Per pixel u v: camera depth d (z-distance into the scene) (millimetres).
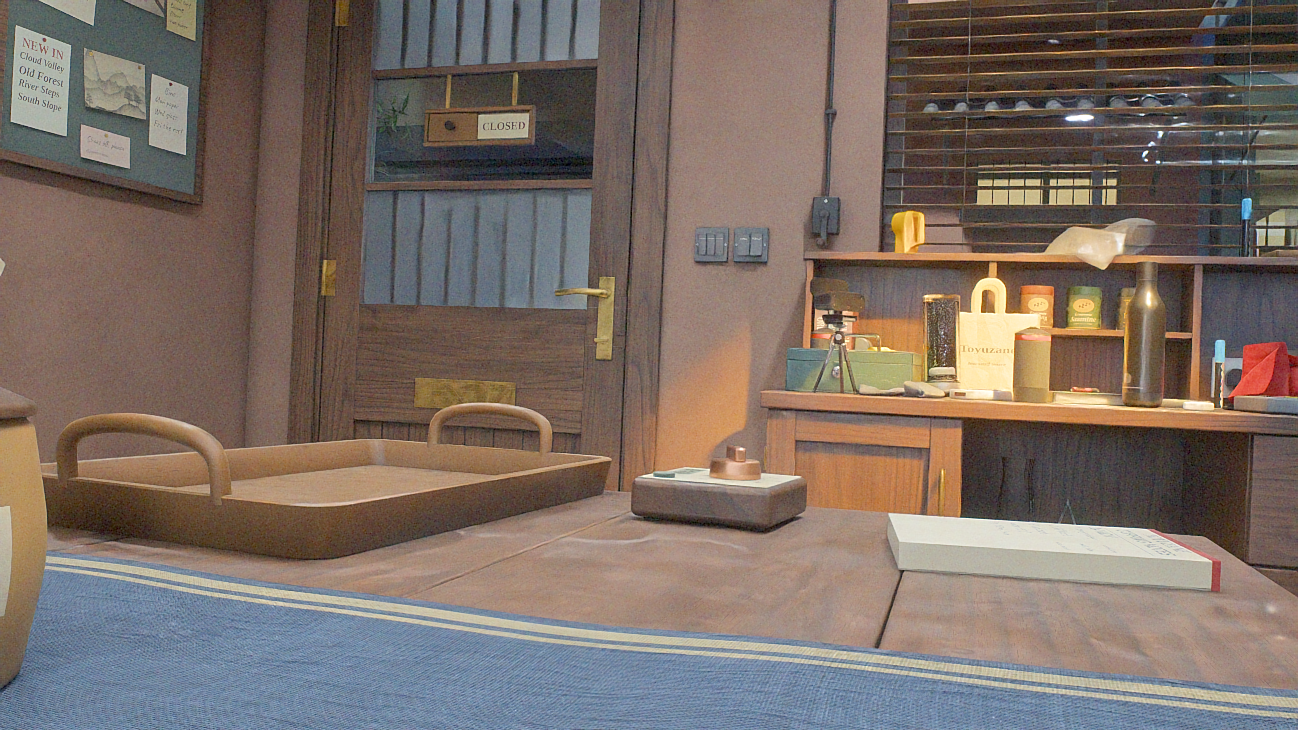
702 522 623
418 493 526
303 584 417
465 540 537
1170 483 2278
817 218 2507
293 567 449
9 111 2206
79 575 406
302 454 758
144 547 477
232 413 2953
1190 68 2331
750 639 357
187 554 466
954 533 540
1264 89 2309
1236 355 2210
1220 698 307
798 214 2557
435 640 339
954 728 275
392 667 308
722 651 340
